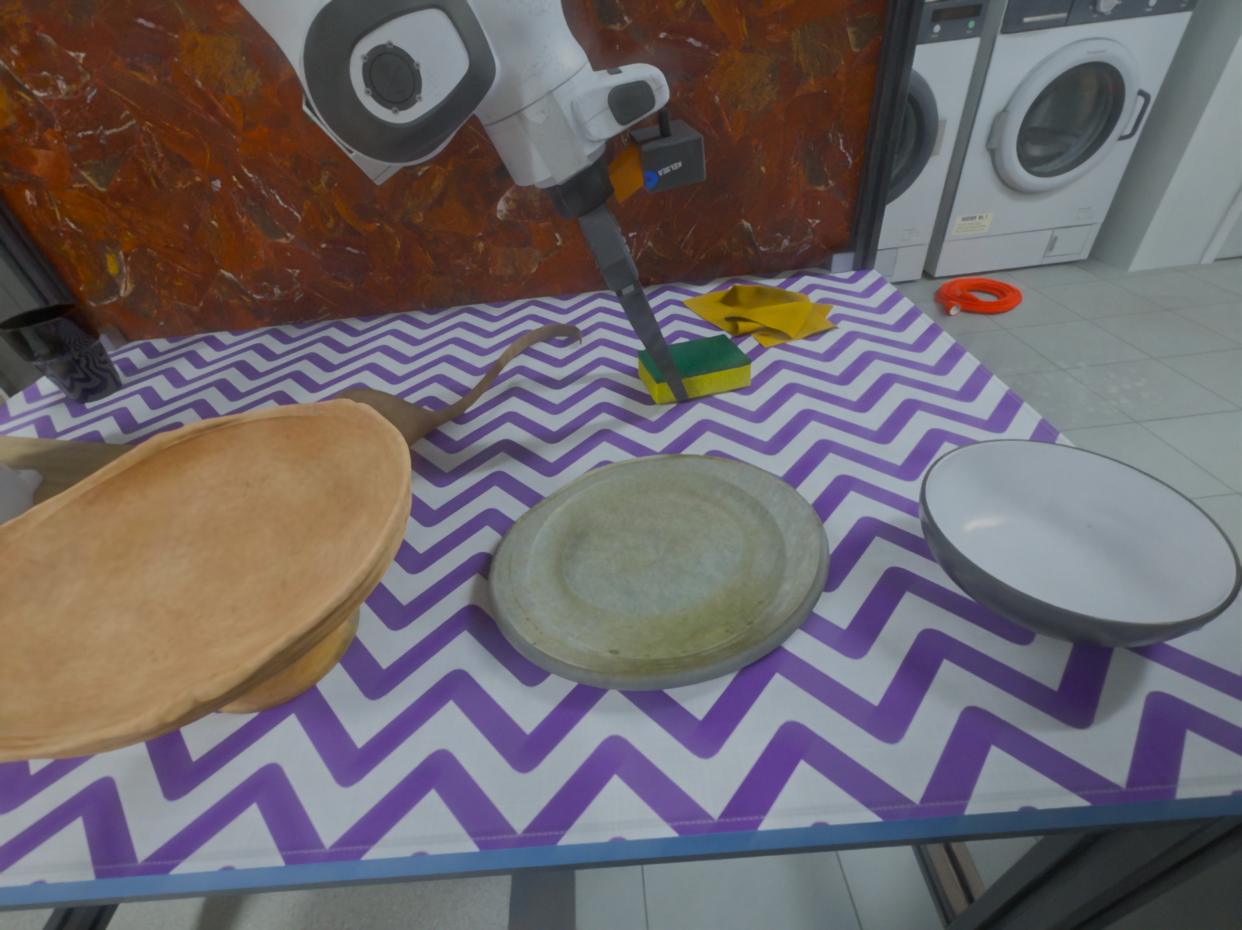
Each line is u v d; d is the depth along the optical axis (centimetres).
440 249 76.5
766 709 31.0
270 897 87.8
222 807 29.7
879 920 78.5
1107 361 181.2
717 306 72.6
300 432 40.5
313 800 29.5
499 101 37.0
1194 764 26.9
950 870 64.6
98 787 31.2
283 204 72.3
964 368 55.8
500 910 83.7
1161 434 151.4
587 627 35.9
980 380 53.9
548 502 43.8
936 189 217.8
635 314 44.5
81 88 64.0
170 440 38.6
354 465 38.9
